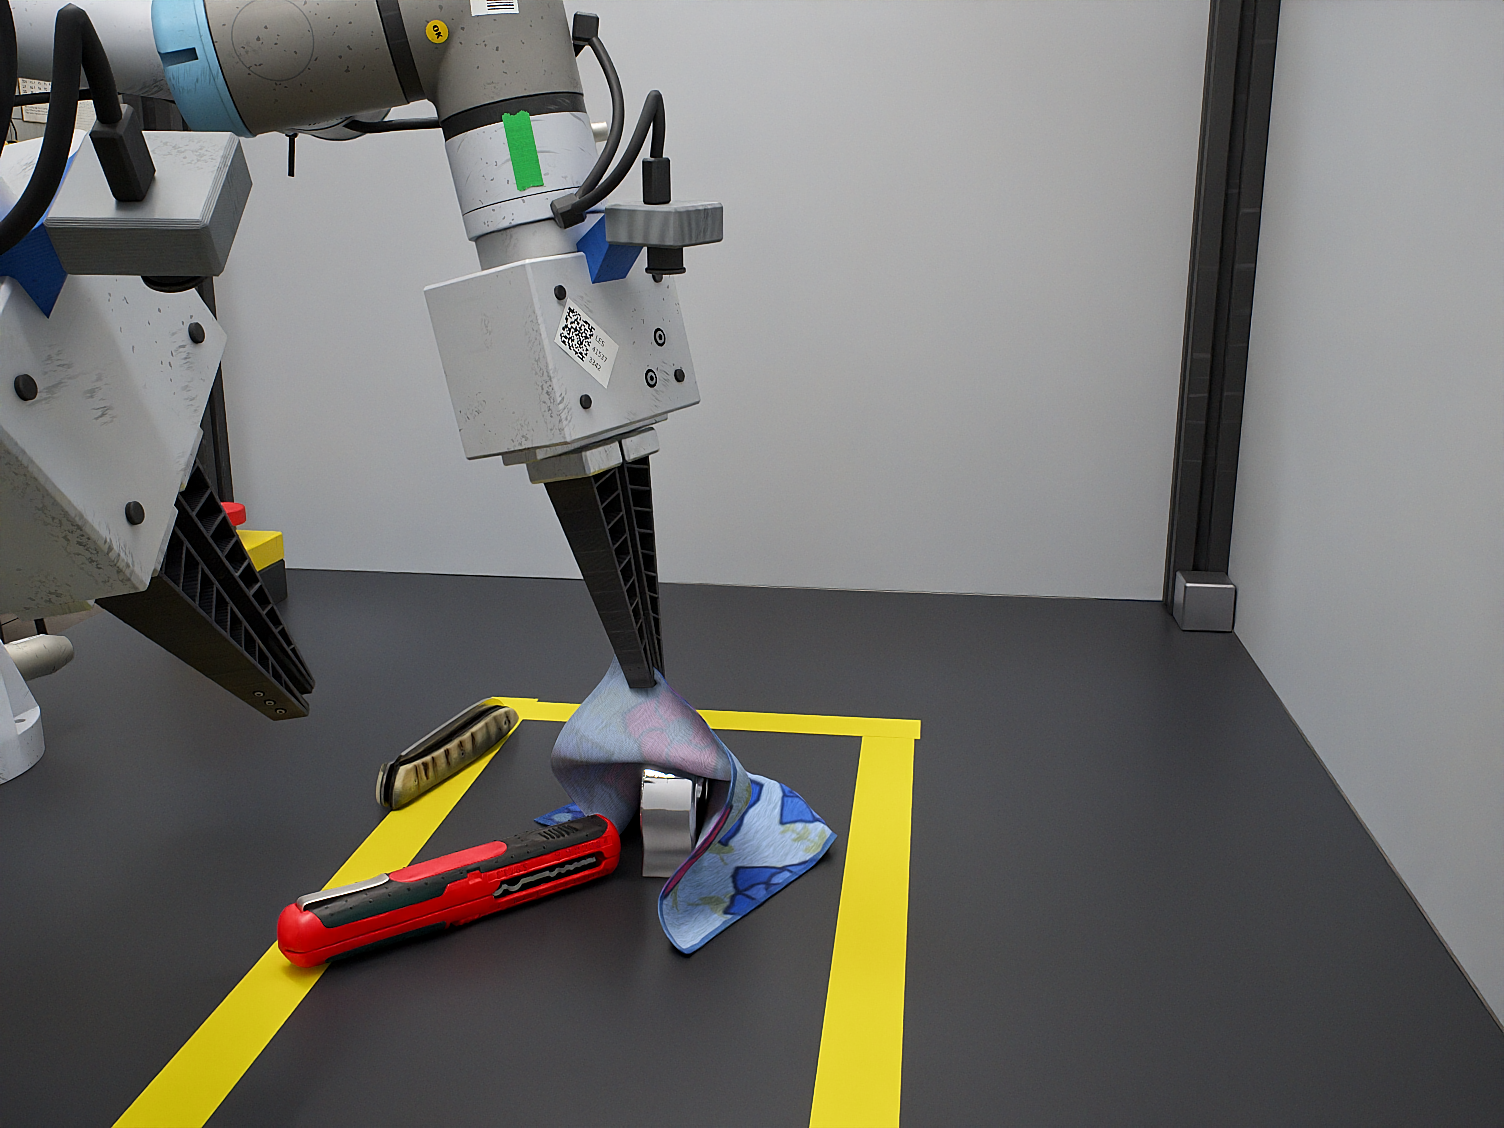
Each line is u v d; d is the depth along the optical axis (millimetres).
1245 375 1007
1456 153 608
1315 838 685
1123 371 1056
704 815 657
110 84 292
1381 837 674
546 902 621
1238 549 1012
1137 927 600
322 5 554
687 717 632
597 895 627
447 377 594
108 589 357
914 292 1062
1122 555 1091
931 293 1061
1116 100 1009
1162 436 1064
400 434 1146
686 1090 489
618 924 602
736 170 1057
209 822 701
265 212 1115
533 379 569
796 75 1034
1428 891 609
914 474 1097
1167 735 818
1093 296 1045
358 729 825
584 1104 481
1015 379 1068
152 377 375
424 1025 527
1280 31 941
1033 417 1074
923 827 696
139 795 733
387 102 586
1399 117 686
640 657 635
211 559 432
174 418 383
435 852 669
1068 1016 534
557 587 1134
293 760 779
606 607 632
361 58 563
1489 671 552
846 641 994
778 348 1087
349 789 741
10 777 751
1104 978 560
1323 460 799
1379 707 684
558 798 730
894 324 1070
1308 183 854
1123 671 931
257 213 1116
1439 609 608
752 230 1067
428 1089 489
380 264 1113
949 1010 538
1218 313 1007
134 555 355
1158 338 1046
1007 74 1014
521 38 566
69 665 939
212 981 557
